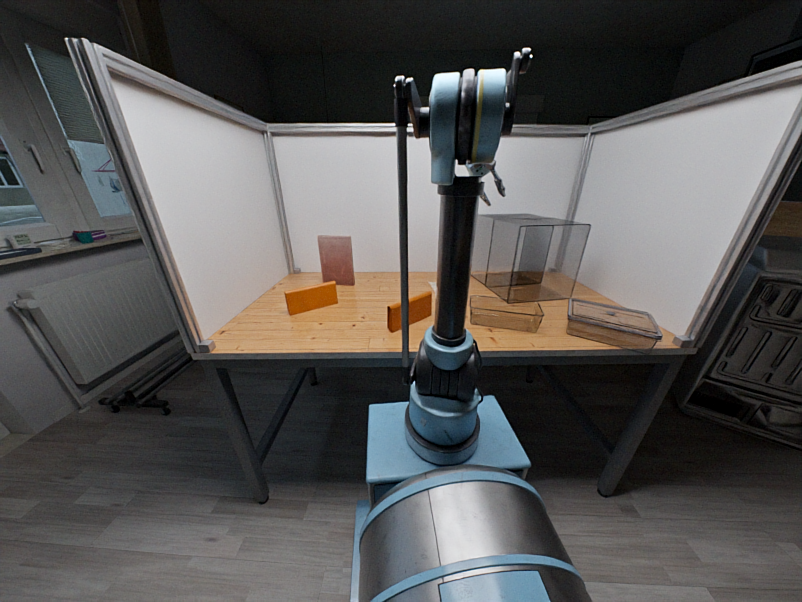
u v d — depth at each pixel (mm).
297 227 1325
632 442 933
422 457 614
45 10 1348
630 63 3127
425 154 1201
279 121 3553
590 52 3105
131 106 574
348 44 3039
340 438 1328
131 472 1162
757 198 607
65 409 1443
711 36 2768
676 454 1240
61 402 1435
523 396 1593
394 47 3108
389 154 1199
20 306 1187
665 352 761
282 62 3288
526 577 374
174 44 2065
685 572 855
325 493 1088
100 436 1329
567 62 3154
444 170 377
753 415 1280
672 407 1507
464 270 459
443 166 376
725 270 669
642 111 897
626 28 2697
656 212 882
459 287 473
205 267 797
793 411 1196
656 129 877
